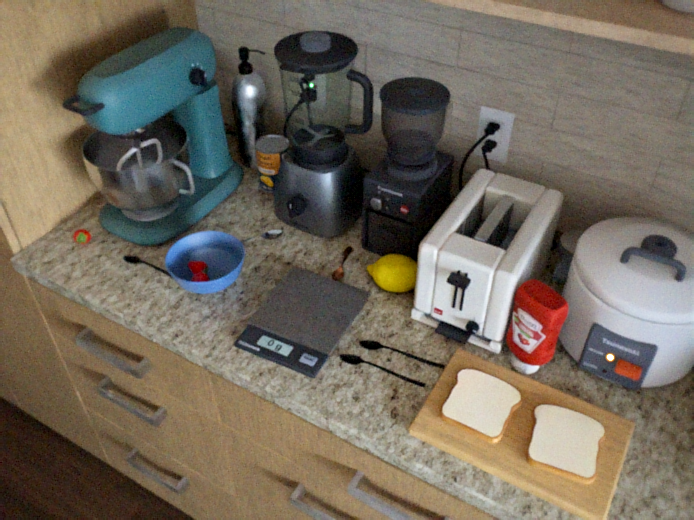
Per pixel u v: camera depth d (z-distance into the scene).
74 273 1.307
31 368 1.742
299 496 1.268
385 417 1.049
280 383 1.101
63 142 1.364
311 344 1.139
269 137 1.485
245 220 1.431
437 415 1.030
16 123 1.254
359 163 1.373
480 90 1.301
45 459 2.024
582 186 1.307
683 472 0.974
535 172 1.344
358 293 1.233
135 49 1.262
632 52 1.112
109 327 1.319
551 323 1.004
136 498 1.926
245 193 1.506
